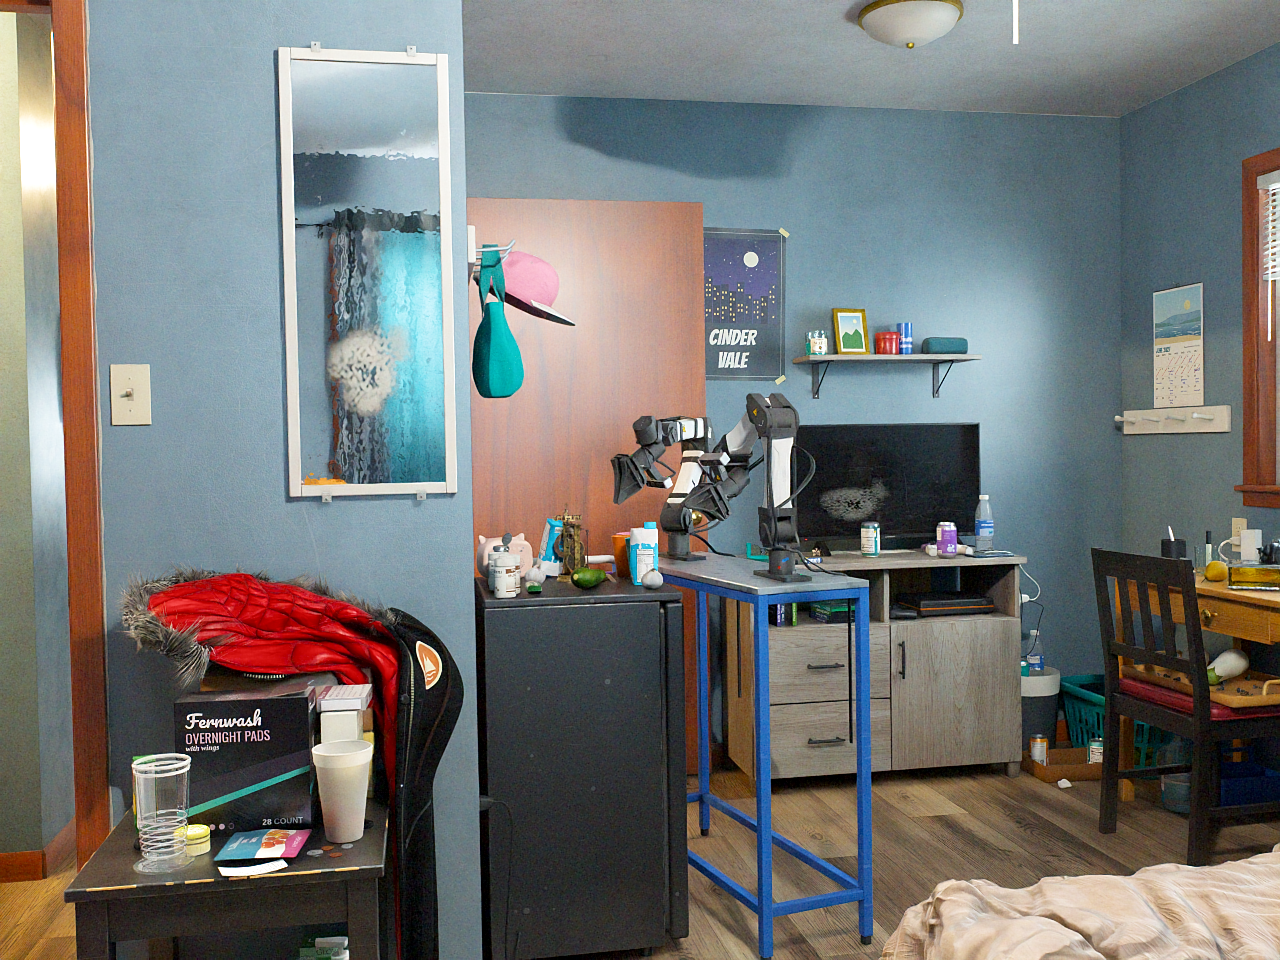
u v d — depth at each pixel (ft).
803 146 14.376
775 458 9.267
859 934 9.344
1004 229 14.891
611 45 12.117
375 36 7.545
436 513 7.690
